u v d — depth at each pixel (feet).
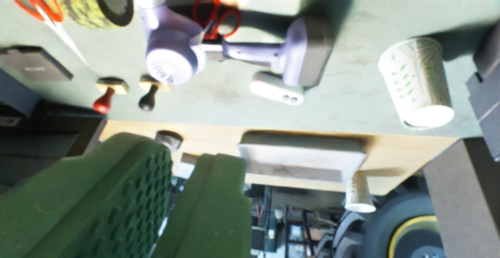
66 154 1.920
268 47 1.020
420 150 1.877
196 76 1.490
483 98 0.986
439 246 8.733
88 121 2.082
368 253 8.172
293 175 2.440
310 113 1.658
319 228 14.522
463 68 1.156
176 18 0.996
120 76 1.601
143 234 0.176
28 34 1.380
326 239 14.855
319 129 1.821
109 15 0.926
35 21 1.286
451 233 1.699
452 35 1.019
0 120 1.925
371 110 1.534
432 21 0.979
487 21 0.947
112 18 0.942
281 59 1.036
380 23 1.018
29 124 2.165
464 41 1.034
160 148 0.178
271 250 20.334
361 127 1.717
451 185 1.724
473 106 1.045
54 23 1.279
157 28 0.993
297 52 0.936
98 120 2.071
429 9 0.939
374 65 1.217
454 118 1.486
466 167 1.586
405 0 0.923
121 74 1.581
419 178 9.234
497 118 0.911
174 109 1.871
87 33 1.308
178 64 1.010
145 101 1.432
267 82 1.349
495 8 0.902
